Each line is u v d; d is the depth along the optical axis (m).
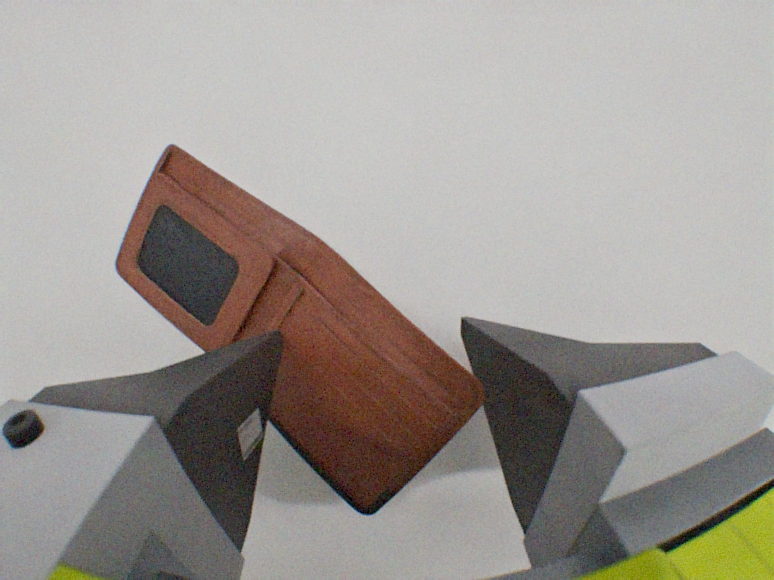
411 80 0.101
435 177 0.108
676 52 0.099
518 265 0.116
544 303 0.119
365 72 0.099
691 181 0.112
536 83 0.102
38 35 0.080
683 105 0.105
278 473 0.128
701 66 0.101
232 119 0.100
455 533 0.141
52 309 0.108
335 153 0.105
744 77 0.102
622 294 0.121
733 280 0.124
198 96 0.097
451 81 0.101
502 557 0.149
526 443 0.053
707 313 0.126
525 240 0.114
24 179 0.094
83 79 0.089
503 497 0.138
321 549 0.140
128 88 0.093
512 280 0.117
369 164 0.106
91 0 0.080
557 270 0.117
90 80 0.090
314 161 0.105
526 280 0.117
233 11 0.090
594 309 0.121
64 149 0.094
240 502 0.054
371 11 0.094
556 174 0.110
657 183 0.112
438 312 0.117
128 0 0.083
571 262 0.116
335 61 0.098
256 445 0.068
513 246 0.114
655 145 0.109
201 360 0.064
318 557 0.141
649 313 0.123
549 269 0.117
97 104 0.092
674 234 0.117
